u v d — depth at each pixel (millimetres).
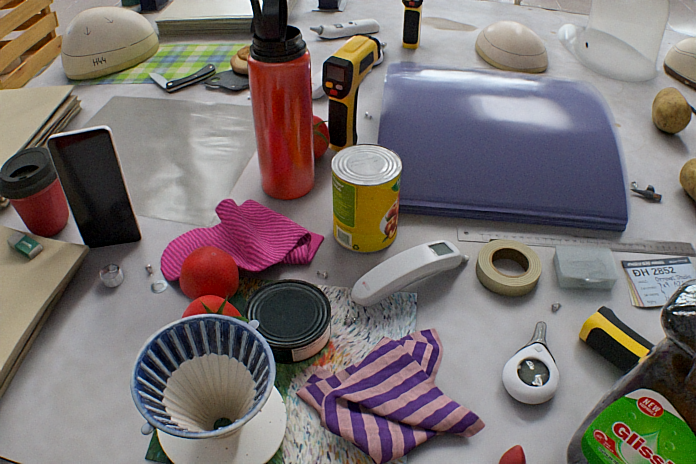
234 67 953
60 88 853
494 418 488
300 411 491
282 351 511
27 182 579
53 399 482
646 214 707
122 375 511
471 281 615
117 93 935
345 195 596
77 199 588
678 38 1238
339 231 642
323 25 1082
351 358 536
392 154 618
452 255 593
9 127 767
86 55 947
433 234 671
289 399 500
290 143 653
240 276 615
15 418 460
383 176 589
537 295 600
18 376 497
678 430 326
